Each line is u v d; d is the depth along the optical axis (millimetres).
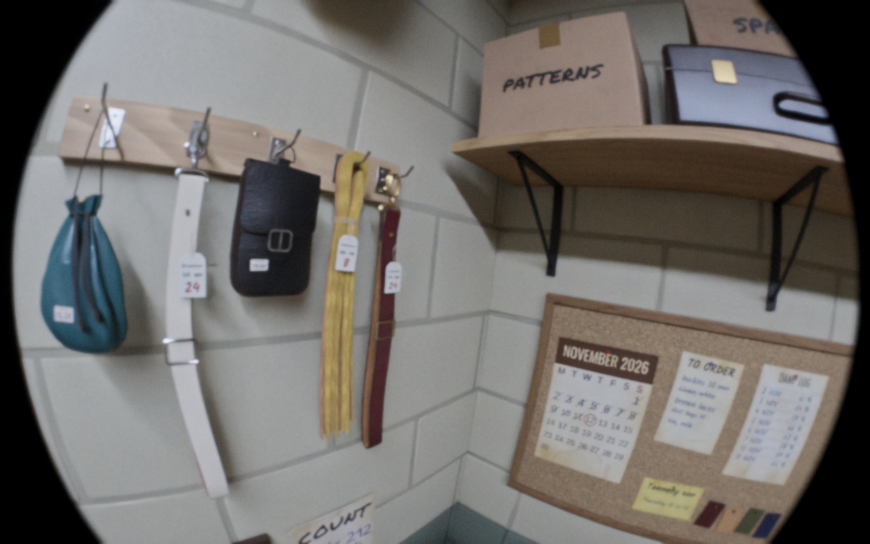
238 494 352
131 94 197
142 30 175
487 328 841
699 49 265
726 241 451
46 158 129
